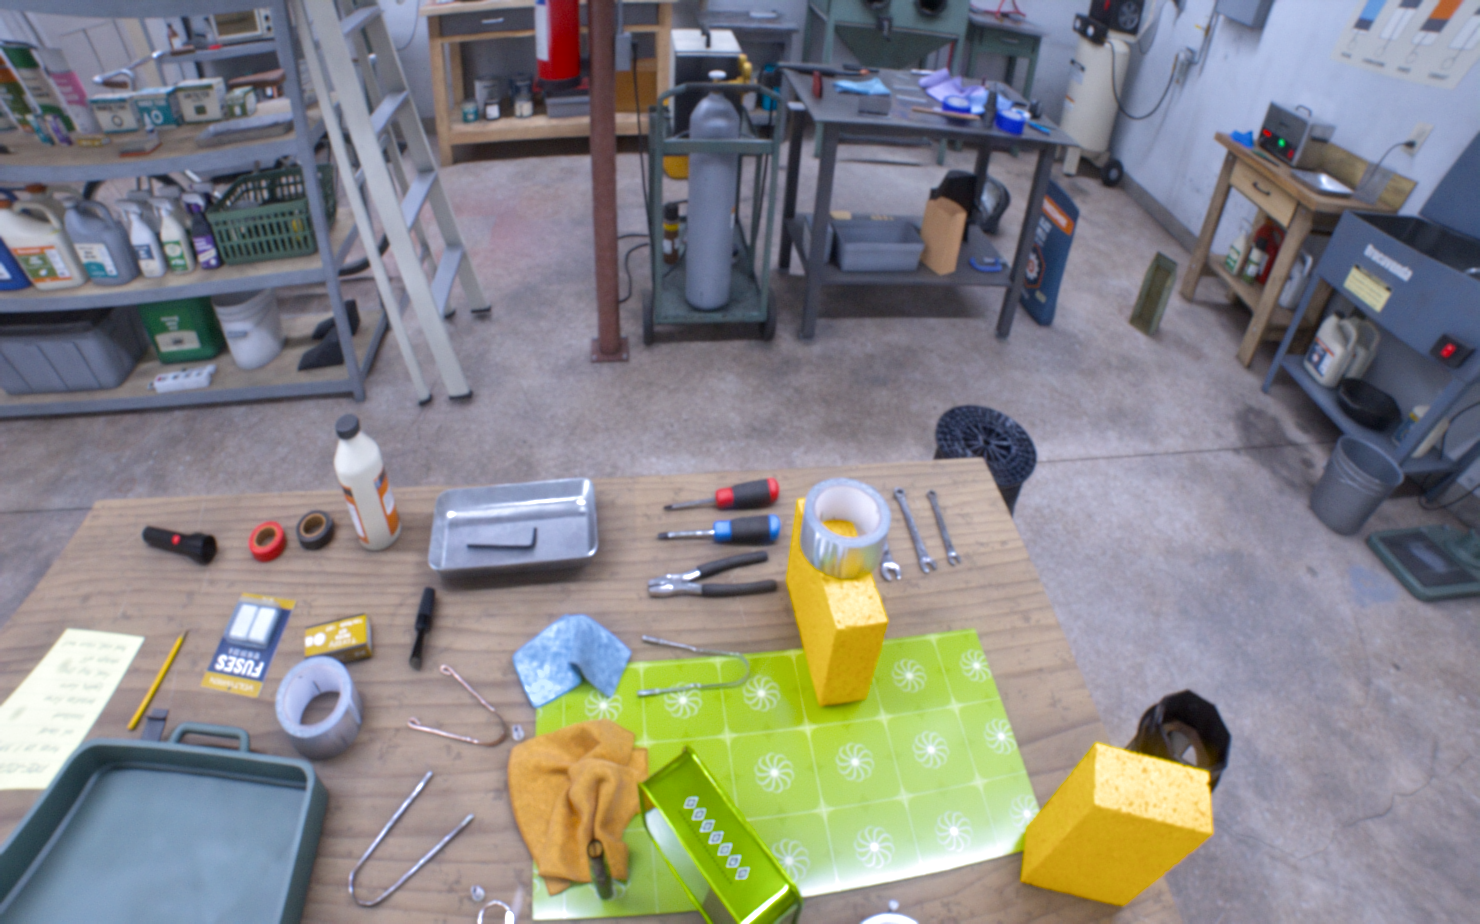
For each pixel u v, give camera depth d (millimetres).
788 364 2900
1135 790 609
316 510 1024
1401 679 1930
